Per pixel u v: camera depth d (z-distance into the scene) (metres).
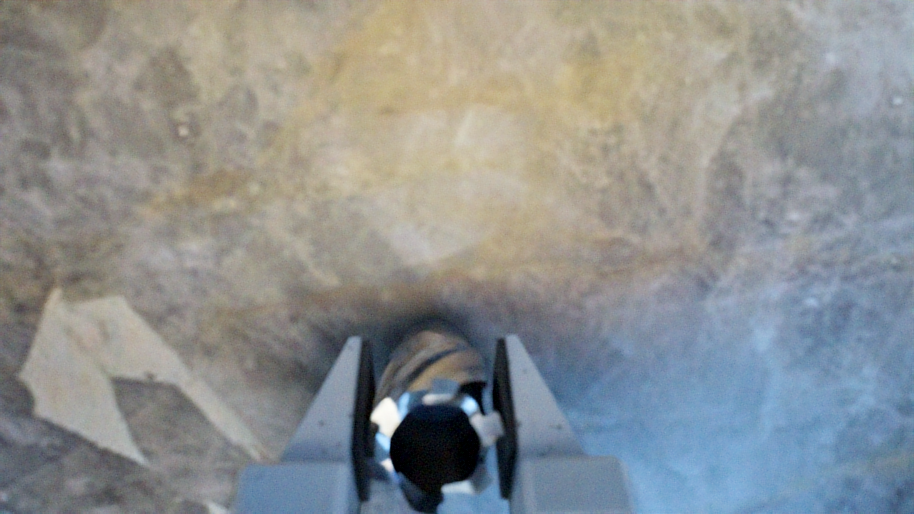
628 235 0.173
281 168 0.168
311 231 0.170
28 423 0.175
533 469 0.103
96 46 0.163
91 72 0.163
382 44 0.165
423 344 0.143
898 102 0.170
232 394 0.176
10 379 0.174
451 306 0.174
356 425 0.116
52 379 0.174
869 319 0.178
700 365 0.178
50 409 0.175
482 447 0.117
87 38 0.162
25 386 0.174
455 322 0.175
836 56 0.168
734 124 0.170
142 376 0.174
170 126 0.166
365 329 0.174
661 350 0.178
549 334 0.176
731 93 0.169
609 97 0.168
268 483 0.100
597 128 0.169
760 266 0.175
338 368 0.124
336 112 0.167
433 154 0.169
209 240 0.170
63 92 0.164
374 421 0.122
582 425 0.180
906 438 0.183
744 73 0.168
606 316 0.176
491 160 0.169
